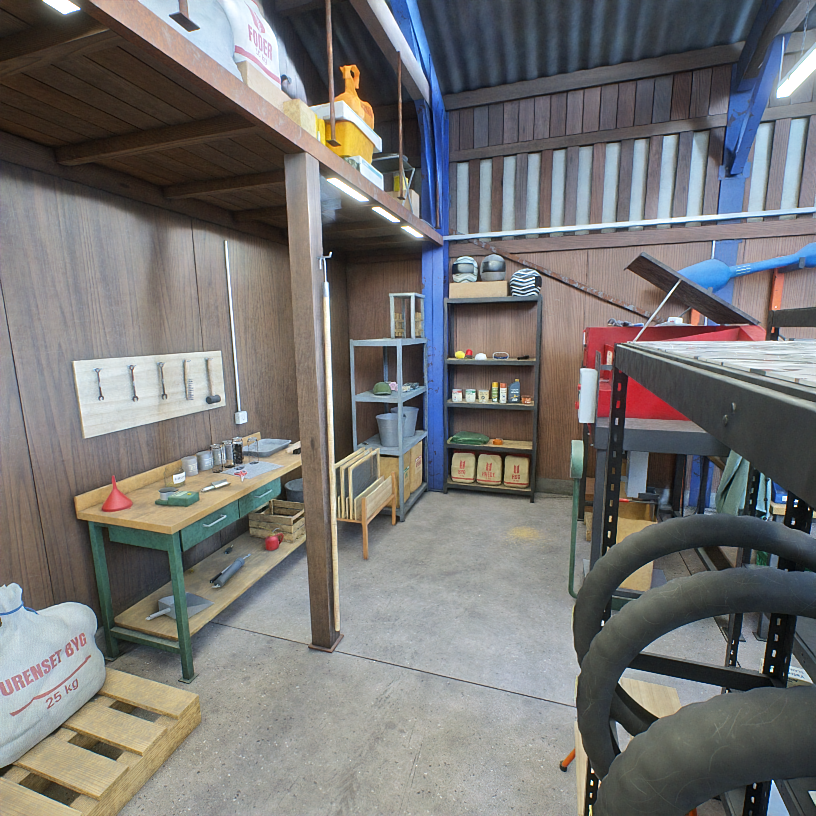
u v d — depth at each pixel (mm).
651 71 3878
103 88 1609
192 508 2312
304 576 3248
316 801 1697
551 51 3919
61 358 2214
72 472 2288
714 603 632
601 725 716
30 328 2079
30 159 2031
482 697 2164
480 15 3681
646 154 4067
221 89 1528
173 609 2460
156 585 2809
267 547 3222
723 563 3347
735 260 3950
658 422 2660
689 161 3940
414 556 3512
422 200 4435
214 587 2728
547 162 4287
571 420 4619
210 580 2814
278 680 2286
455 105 4414
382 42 3084
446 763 1838
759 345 720
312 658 2436
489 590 3044
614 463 1075
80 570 2349
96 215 2350
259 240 3621
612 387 1025
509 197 4486
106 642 2441
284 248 3951
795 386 272
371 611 2835
